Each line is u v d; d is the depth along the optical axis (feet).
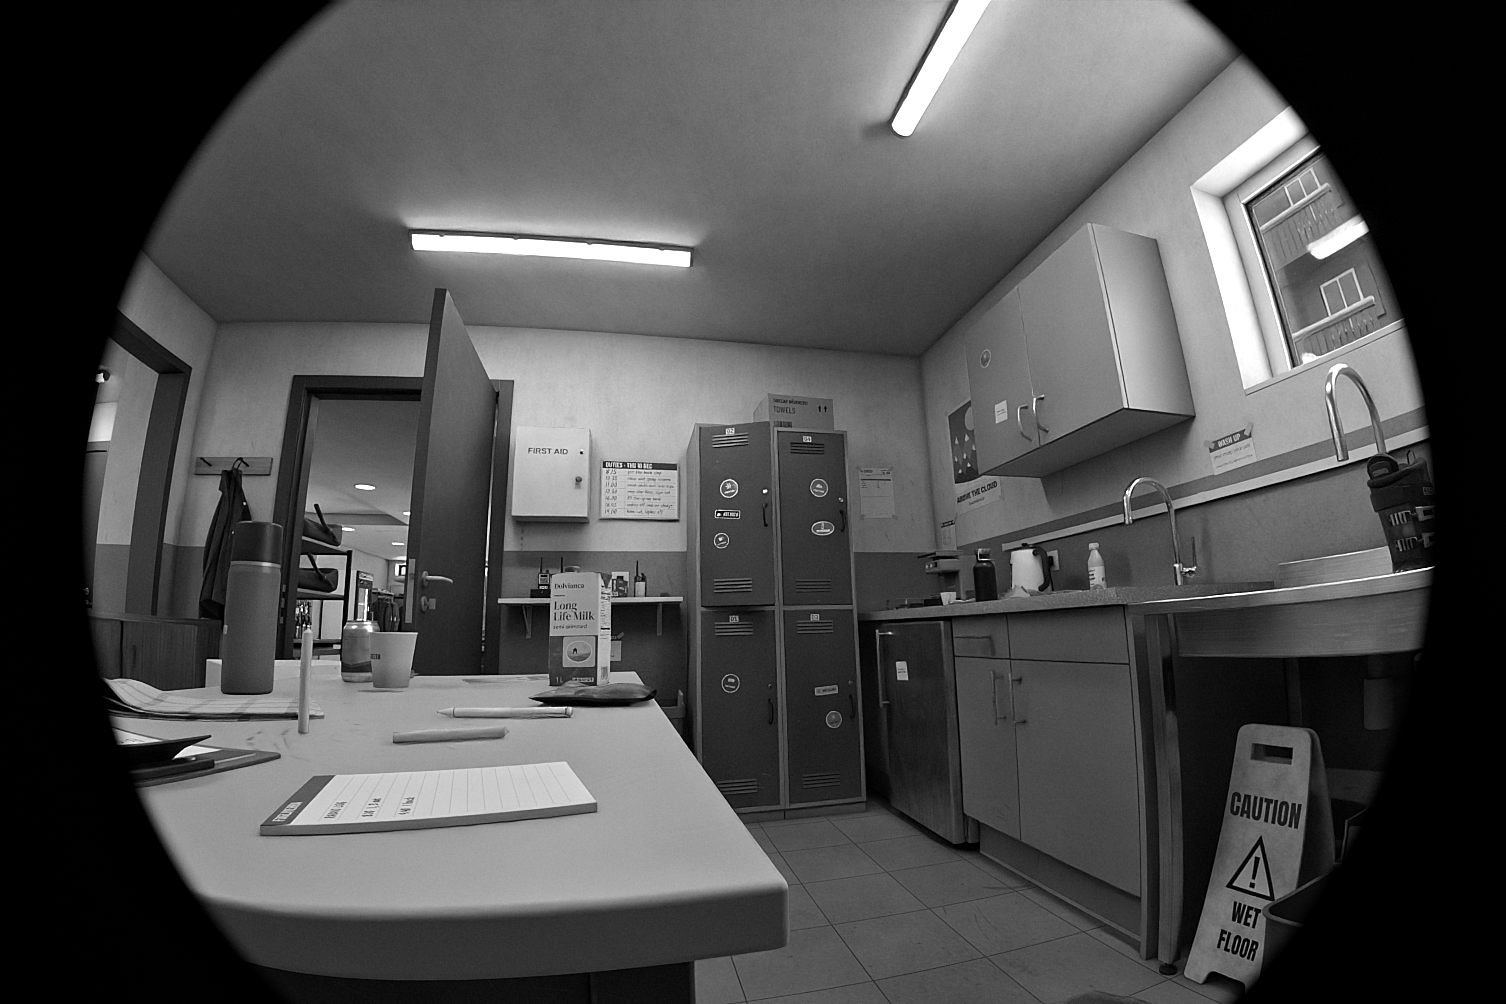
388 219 7.182
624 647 9.629
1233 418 5.324
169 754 0.957
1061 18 4.688
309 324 9.442
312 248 7.552
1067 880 5.173
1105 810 4.546
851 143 6.394
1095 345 5.899
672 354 10.754
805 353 11.339
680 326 10.431
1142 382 5.657
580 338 10.438
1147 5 4.343
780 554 8.893
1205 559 5.645
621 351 10.556
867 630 9.588
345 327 9.573
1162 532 6.195
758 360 11.099
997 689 6.129
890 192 7.198
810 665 8.677
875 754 9.178
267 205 6.551
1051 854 5.141
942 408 10.990
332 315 9.334
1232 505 5.346
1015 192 7.137
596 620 3.229
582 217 7.500
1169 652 4.096
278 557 2.625
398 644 3.073
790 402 9.648
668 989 0.673
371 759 1.251
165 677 6.516
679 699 8.920
